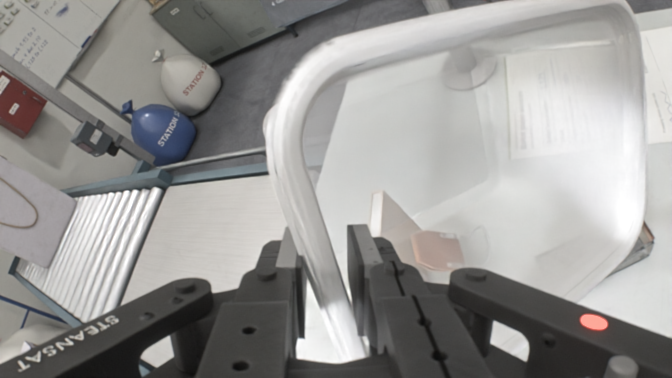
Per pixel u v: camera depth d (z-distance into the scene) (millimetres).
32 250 1335
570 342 60
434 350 51
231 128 2515
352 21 2351
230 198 833
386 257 110
